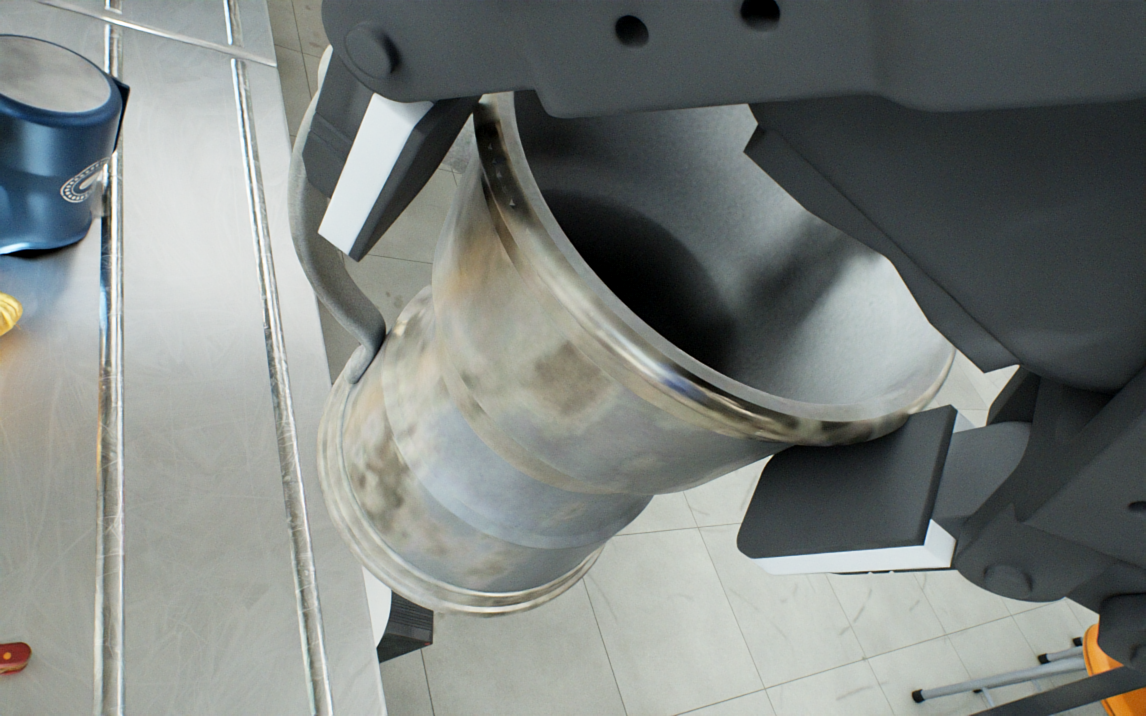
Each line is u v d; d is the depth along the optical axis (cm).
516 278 10.7
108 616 40.6
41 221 49.5
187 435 49.0
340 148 9.4
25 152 44.9
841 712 179.4
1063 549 8.1
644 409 10.8
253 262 60.1
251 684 42.4
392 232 198.0
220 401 51.6
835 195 6.2
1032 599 9.2
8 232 49.1
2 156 44.9
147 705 39.3
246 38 76.6
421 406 16.4
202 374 52.1
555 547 17.3
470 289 12.1
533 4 5.2
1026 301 6.0
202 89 68.9
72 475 44.0
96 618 40.4
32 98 44.1
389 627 91.9
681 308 18.7
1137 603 8.8
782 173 6.2
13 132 43.9
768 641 180.8
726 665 169.9
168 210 58.9
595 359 10.3
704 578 182.3
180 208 59.6
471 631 143.2
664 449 11.8
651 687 156.4
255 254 60.7
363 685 45.4
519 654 145.5
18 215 48.5
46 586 40.2
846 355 14.5
